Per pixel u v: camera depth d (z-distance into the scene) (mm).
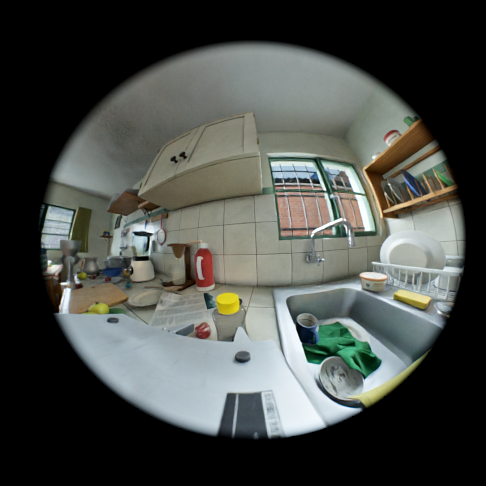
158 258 615
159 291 306
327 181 522
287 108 358
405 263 136
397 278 165
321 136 533
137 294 224
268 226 512
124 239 753
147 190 329
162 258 606
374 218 433
